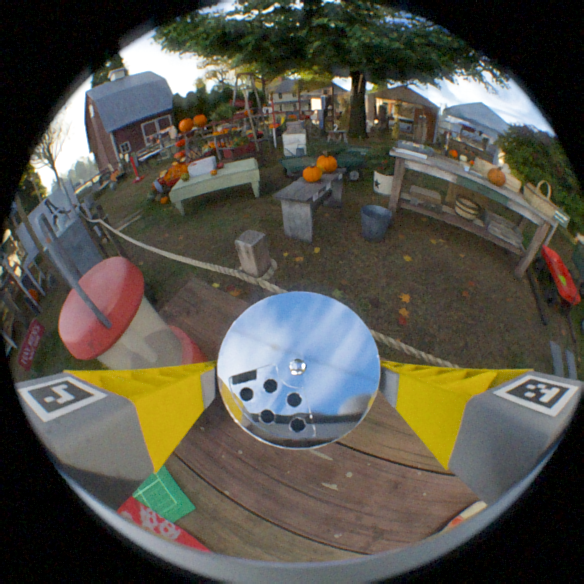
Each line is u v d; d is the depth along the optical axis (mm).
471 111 3719
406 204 1779
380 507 143
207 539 111
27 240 1553
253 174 2370
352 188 2746
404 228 2021
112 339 118
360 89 4914
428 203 1678
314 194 1573
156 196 3074
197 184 2267
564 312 995
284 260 1757
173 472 173
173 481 162
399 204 1812
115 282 129
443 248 1789
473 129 5359
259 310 84
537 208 930
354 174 2809
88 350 104
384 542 105
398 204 1858
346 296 1464
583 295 1016
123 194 4577
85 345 102
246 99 3334
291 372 73
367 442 204
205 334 319
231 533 123
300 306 84
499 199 1166
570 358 726
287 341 78
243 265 420
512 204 1101
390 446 196
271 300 86
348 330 79
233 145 3219
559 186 1339
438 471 159
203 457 194
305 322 81
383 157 2160
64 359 1104
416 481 157
